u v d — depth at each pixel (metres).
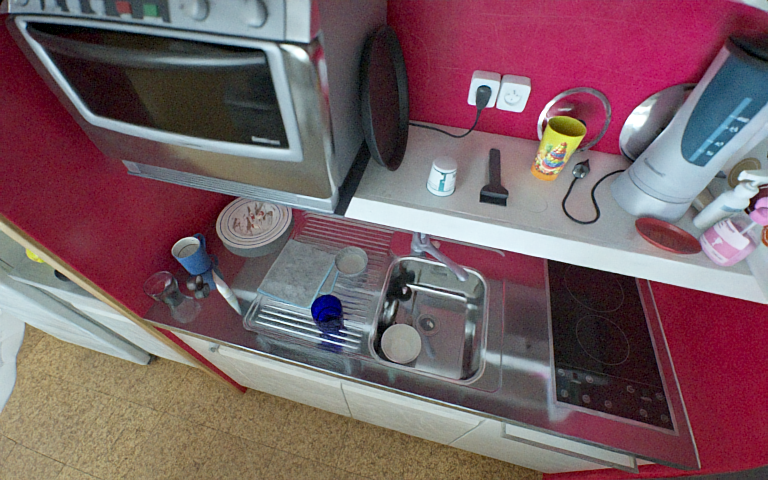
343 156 0.608
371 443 1.510
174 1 0.402
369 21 0.592
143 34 0.445
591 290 1.000
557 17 0.649
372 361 0.863
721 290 0.657
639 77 0.693
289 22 0.385
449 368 1.008
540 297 0.986
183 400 1.602
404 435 1.533
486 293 1.000
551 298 0.980
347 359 0.861
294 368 0.990
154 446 1.480
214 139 0.557
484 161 0.804
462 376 0.983
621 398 0.809
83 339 1.474
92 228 0.730
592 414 0.789
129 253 0.835
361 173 0.755
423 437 1.411
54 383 1.634
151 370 1.686
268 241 1.066
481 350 0.893
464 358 1.017
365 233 1.138
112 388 1.628
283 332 0.912
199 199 1.045
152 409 1.574
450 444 1.385
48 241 0.649
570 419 0.782
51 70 0.516
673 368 0.859
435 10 0.692
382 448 1.498
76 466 1.424
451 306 1.138
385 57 0.696
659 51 0.649
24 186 0.592
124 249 0.819
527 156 0.820
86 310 1.207
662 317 0.940
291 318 0.938
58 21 0.442
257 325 0.923
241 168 0.593
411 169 0.778
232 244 1.055
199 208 1.054
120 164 0.763
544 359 0.870
